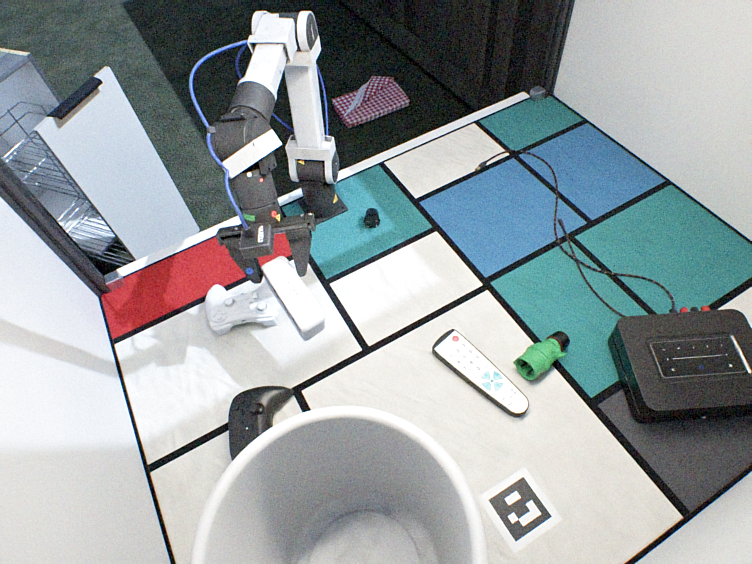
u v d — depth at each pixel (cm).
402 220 109.9
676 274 96.9
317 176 101.6
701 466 76.2
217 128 66.8
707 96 94.8
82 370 77.4
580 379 85.9
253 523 59.6
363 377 88.9
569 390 84.9
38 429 56.9
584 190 111.4
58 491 54.6
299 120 94.6
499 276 99.5
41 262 82.6
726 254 98.8
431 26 253.5
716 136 96.8
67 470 58.6
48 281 81.5
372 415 56.1
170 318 99.1
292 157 100.0
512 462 78.7
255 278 78.7
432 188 115.0
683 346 80.5
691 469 76.1
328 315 97.0
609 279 97.3
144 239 171.4
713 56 90.3
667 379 77.6
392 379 88.3
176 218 184.2
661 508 73.3
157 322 98.8
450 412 84.1
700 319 83.1
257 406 81.1
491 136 124.1
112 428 77.6
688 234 102.3
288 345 93.8
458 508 51.9
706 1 86.9
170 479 80.8
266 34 75.3
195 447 83.6
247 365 91.9
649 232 103.3
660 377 77.9
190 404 88.2
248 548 58.8
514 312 94.5
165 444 84.3
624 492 74.9
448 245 105.0
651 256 99.7
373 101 260.2
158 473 81.5
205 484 80.0
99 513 60.9
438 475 54.7
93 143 142.2
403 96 261.0
